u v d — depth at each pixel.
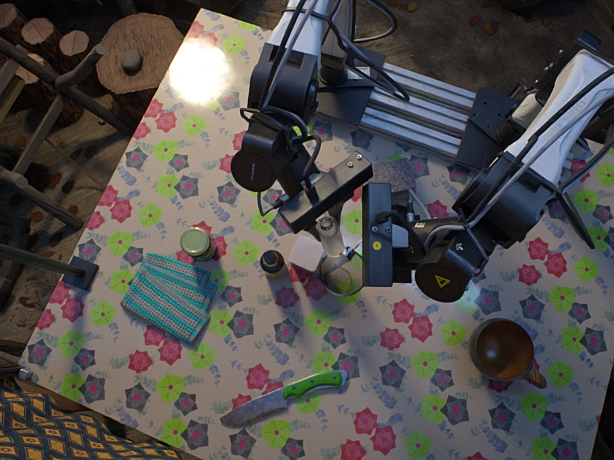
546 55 2.050
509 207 0.459
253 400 0.874
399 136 0.977
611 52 2.052
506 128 0.908
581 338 0.903
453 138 0.967
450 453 0.855
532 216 0.453
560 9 2.110
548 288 0.928
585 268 0.937
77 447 0.740
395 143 1.009
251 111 0.523
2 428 0.701
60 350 0.908
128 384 0.892
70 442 0.736
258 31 1.083
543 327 0.910
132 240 0.962
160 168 1.001
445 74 2.030
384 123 0.977
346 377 0.881
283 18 0.523
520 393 0.880
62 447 0.708
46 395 0.880
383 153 1.004
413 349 0.902
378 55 1.011
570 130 0.478
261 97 0.499
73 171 1.936
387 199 0.519
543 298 0.924
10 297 1.808
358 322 0.916
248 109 0.528
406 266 0.589
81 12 2.133
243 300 0.929
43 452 0.661
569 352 0.897
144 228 0.968
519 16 2.102
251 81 0.527
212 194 0.985
